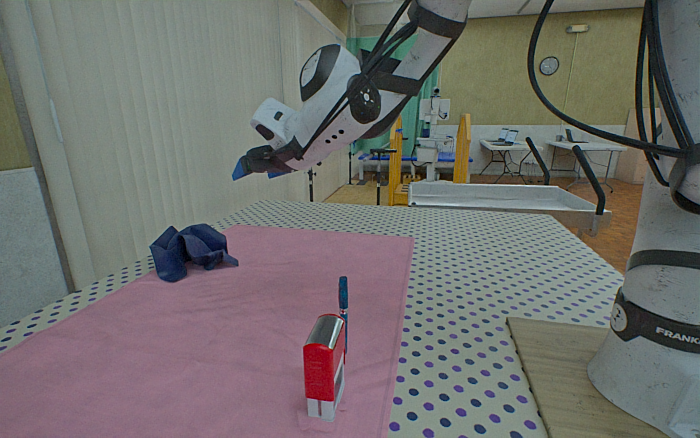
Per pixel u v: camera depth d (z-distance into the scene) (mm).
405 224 1262
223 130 2430
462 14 483
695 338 393
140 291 785
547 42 6414
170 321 669
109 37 1560
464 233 1161
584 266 902
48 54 1307
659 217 431
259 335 624
